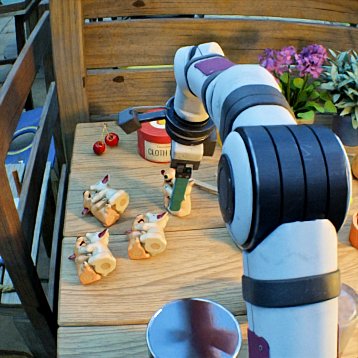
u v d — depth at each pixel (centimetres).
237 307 57.1
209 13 93.2
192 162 58.2
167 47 97.1
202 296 58.4
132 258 62.7
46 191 132.0
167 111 55.3
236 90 28.9
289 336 21.4
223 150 25.5
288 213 22.1
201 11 92.6
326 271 22.0
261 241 23.0
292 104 84.6
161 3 90.1
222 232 68.5
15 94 78.1
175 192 63.0
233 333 43.6
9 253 72.8
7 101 72.3
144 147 81.0
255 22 95.9
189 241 66.6
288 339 21.4
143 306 56.6
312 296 21.4
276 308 21.8
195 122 54.6
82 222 68.7
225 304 57.4
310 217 22.4
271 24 96.7
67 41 87.1
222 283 60.4
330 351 21.6
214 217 71.1
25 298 81.5
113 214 67.7
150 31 94.0
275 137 22.9
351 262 63.8
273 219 22.0
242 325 54.7
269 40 99.2
